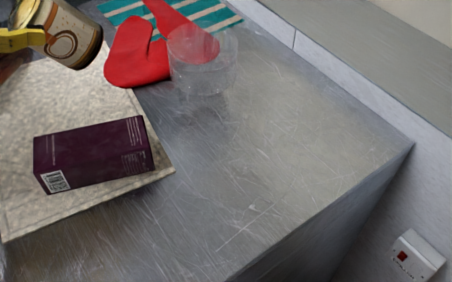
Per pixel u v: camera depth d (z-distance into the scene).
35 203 0.595
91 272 0.532
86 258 0.544
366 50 0.762
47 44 0.449
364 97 0.742
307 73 0.798
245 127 0.702
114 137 0.598
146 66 0.781
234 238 0.565
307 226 0.605
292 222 0.582
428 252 0.758
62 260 0.542
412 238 0.777
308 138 0.687
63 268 0.535
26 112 0.715
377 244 0.922
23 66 0.798
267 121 0.712
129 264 0.539
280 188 0.620
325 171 0.642
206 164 0.649
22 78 0.775
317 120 0.715
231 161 0.654
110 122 0.618
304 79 0.786
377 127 0.705
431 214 0.736
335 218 0.687
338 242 0.854
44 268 0.535
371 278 1.012
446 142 0.637
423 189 0.725
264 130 0.698
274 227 0.577
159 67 0.764
